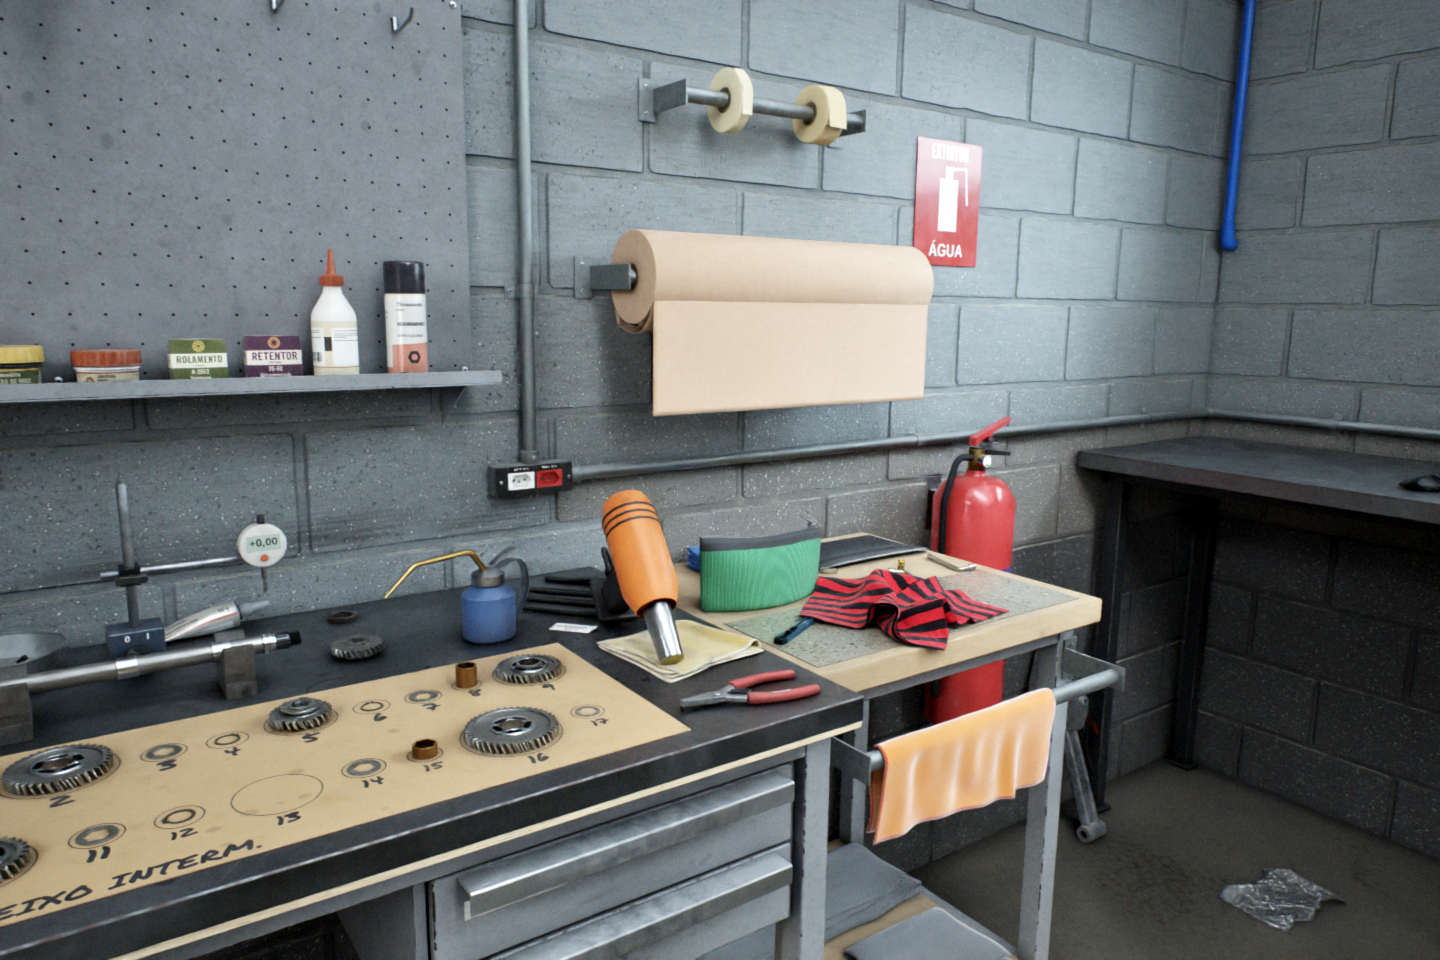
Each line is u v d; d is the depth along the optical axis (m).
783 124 1.836
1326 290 2.557
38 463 1.243
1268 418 2.675
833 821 2.196
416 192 1.445
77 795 0.901
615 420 1.720
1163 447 2.586
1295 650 2.702
